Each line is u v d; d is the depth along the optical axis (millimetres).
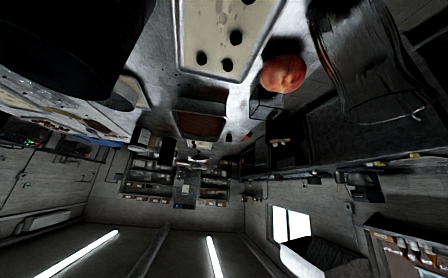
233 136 809
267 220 3523
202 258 2833
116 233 3506
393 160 937
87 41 112
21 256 2135
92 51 116
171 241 3496
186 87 428
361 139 1108
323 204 1999
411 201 1148
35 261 2072
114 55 139
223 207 4892
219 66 336
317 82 1468
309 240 2016
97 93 172
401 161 933
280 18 216
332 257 1613
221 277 2177
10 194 2299
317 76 1391
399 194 1230
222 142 939
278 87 287
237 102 481
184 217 4562
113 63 140
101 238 3018
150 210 4451
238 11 221
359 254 1440
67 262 2072
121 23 143
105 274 2025
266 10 216
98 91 173
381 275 1304
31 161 2585
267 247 3224
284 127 1912
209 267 2536
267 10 216
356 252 1485
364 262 1352
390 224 1255
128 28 154
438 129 718
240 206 5007
